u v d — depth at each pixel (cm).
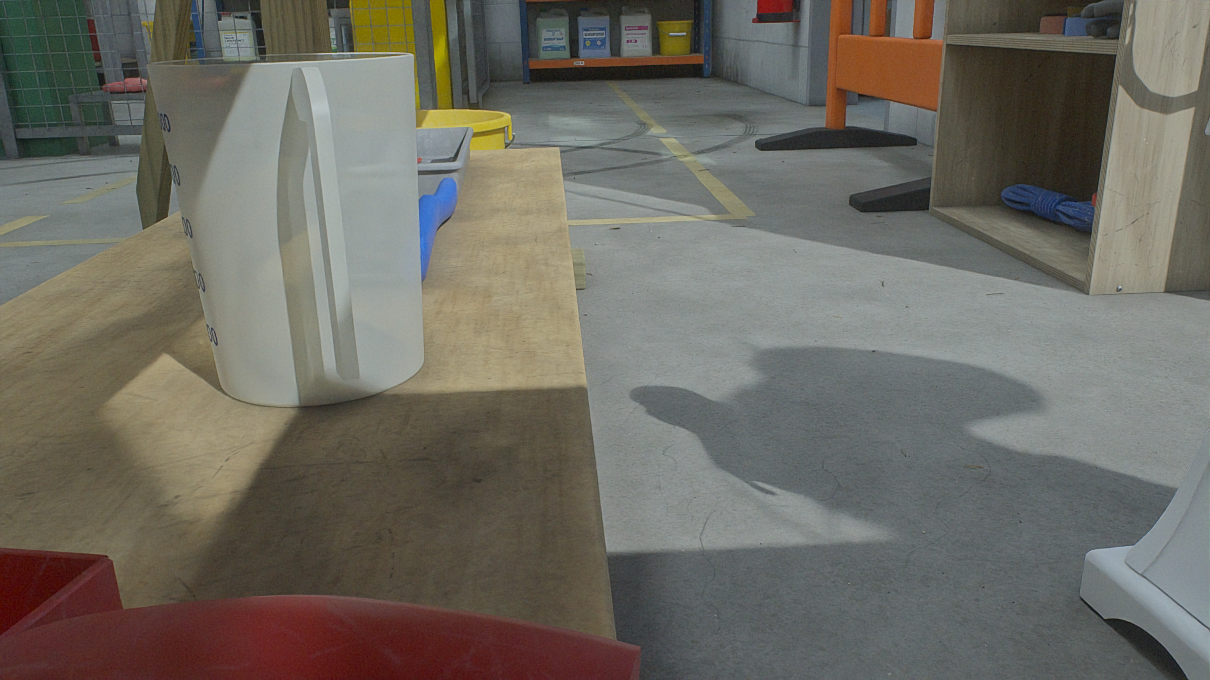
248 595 29.4
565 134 316.3
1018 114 172.8
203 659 14.9
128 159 285.7
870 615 61.1
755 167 238.2
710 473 80.6
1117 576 58.4
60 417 43.4
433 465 37.7
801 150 264.9
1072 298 125.4
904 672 55.8
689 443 86.3
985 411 91.3
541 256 70.2
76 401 45.2
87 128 292.8
